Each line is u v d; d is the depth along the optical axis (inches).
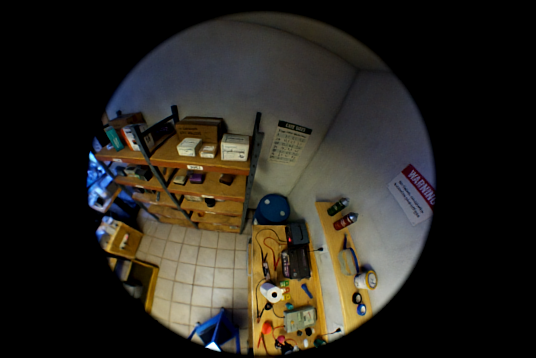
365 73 18.08
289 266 29.37
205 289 43.81
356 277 15.66
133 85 18.28
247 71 23.33
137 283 31.38
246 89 27.33
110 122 18.49
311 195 46.18
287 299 26.32
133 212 53.44
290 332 18.62
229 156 26.48
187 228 64.55
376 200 18.89
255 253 35.95
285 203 62.16
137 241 44.12
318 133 39.02
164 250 50.46
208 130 28.30
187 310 33.13
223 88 26.45
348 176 28.08
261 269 32.47
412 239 9.77
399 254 11.21
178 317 28.90
